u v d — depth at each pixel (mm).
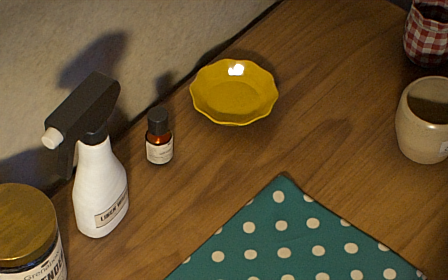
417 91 1139
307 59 1234
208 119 1187
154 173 1147
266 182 1140
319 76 1220
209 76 1203
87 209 1053
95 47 1067
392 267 1079
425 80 1125
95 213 1059
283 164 1153
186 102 1200
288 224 1108
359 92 1207
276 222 1110
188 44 1211
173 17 1149
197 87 1190
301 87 1212
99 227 1081
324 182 1140
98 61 1087
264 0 1291
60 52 1025
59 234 1005
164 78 1217
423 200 1127
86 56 1064
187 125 1182
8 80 988
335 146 1166
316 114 1190
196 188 1136
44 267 989
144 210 1121
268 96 1188
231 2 1230
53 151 1126
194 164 1153
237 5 1246
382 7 1279
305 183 1139
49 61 1020
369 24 1264
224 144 1168
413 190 1134
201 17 1197
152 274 1079
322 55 1238
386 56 1237
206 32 1227
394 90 1209
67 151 958
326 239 1098
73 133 933
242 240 1098
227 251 1091
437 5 1214
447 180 1141
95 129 969
